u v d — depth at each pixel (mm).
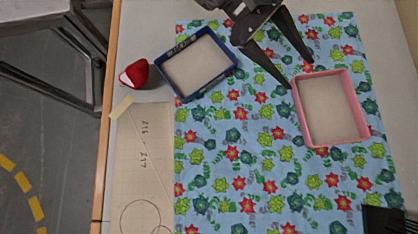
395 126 419
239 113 439
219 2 321
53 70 1498
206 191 402
